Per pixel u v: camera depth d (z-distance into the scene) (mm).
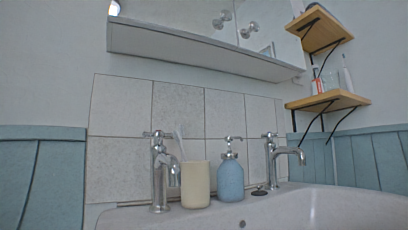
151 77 485
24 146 306
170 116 481
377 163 671
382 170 654
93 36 423
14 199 288
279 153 516
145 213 339
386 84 673
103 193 360
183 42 424
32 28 357
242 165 562
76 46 397
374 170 677
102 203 361
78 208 329
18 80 328
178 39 411
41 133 313
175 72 524
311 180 726
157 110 467
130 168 403
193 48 454
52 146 329
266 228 409
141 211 350
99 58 423
